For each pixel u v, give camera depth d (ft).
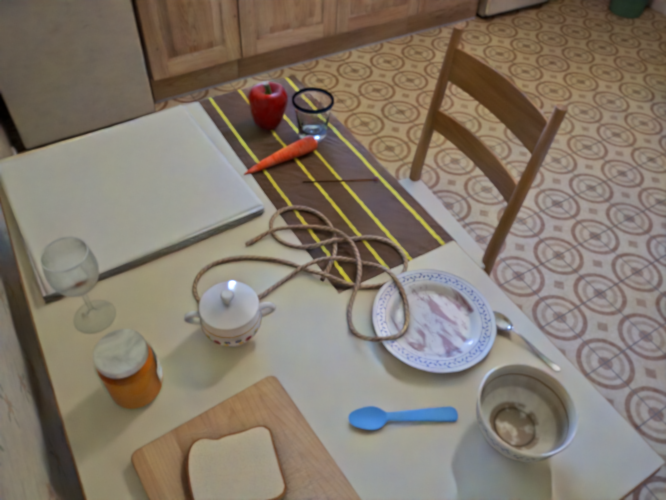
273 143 3.832
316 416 2.536
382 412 2.532
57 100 7.041
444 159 7.684
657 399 5.369
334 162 3.723
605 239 6.791
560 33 10.329
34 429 2.438
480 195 7.225
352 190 3.547
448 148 7.850
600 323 5.951
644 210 7.171
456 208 7.045
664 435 5.122
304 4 8.225
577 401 2.632
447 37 10.009
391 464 2.402
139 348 2.357
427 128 4.663
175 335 2.789
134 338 2.388
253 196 3.392
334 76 8.976
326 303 2.958
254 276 3.059
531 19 10.656
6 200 3.373
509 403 2.562
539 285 6.268
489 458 2.435
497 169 4.124
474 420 2.551
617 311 6.066
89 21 6.593
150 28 7.264
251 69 8.769
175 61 7.772
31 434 2.351
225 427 2.422
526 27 10.420
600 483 2.375
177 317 2.861
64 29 6.504
